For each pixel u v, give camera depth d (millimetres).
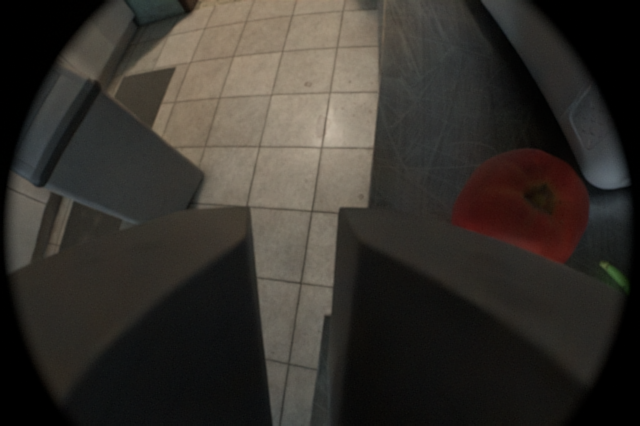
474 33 197
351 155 1170
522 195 109
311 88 1306
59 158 683
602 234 143
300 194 1169
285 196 1180
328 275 1056
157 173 1035
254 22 1531
